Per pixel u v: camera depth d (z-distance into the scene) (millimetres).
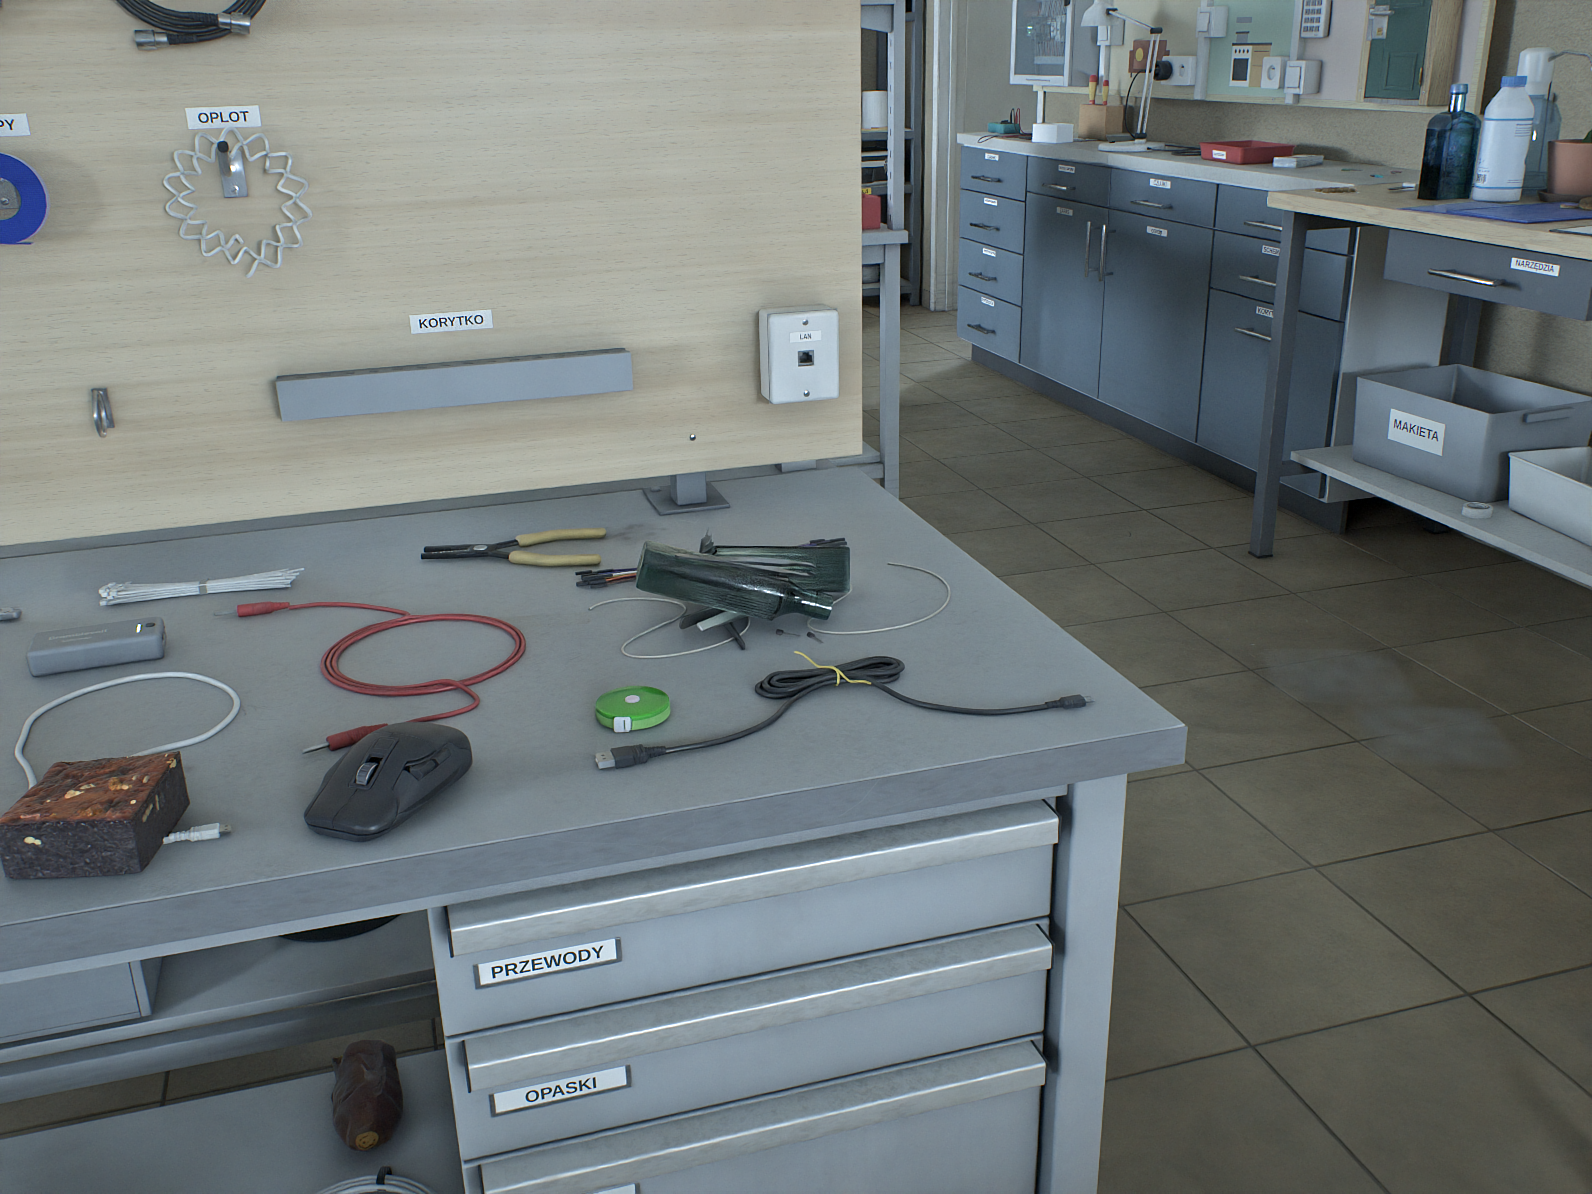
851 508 1371
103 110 1111
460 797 861
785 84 1254
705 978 937
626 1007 926
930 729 930
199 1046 1614
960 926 983
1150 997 1900
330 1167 1396
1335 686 2780
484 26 1168
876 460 3732
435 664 1047
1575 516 2776
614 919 870
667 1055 950
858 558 1238
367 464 1263
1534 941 1995
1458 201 2915
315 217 1181
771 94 1253
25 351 1153
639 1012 921
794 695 972
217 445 1221
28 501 1193
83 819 772
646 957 918
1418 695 2734
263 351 1206
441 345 1246
